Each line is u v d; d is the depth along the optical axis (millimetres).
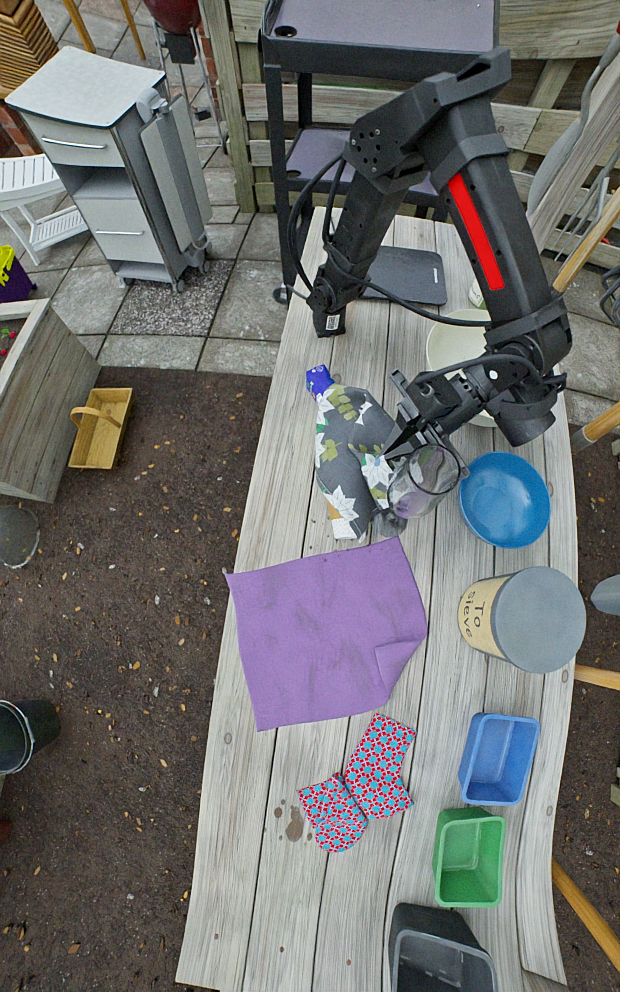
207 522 1404
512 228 243
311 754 439
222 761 434
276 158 969
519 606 370
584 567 1356
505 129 1269
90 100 933
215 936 358
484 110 203
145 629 1288
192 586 1336
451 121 200
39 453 1289
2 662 1223
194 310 1702
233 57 1164
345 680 466
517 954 357
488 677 467
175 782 1128
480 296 616
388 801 405
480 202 233
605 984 946
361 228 362
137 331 1671
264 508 532
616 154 315
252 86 1241
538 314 272
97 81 968
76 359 1412
